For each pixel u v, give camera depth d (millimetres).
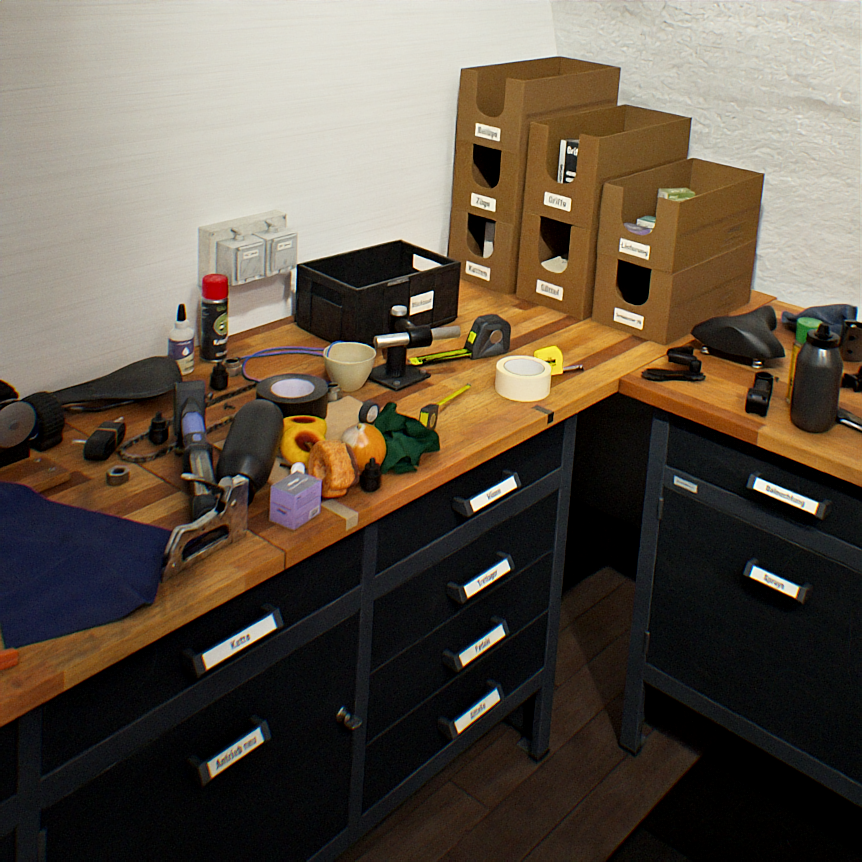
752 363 2538
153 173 2285
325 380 2307
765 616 2318
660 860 2321
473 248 3005
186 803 1740
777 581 2250
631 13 2999
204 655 1660
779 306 2895
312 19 2518
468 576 2191
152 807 1690
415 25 2771
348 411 2174
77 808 1585
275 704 1845
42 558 1678
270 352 2418
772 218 2997
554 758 2552
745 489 2301
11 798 1501
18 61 2028
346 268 2621
